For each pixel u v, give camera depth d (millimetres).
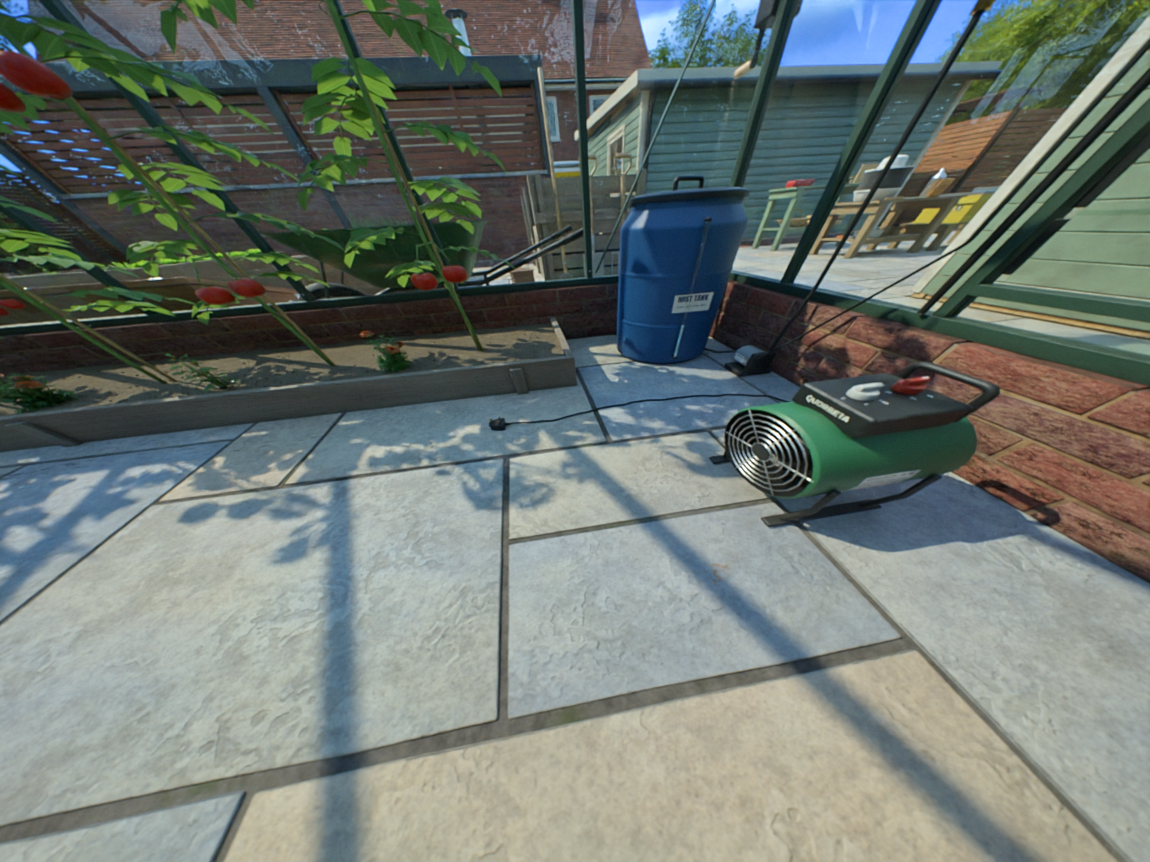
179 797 316
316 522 605
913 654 378
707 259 826
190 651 425
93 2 8045
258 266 3045
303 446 830
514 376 940
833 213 3071
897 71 611
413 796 305
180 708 373
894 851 265
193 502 671
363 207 4225
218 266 2641
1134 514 427
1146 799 280
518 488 653
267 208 4074
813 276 2395
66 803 314
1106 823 270
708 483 634
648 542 527
